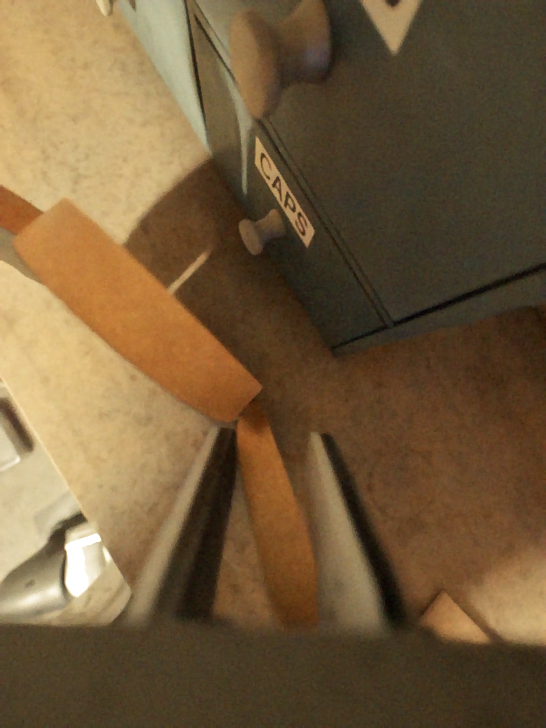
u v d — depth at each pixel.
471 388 0.235
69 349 0.204
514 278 0.072
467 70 0.054
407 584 0.218
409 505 0.223
